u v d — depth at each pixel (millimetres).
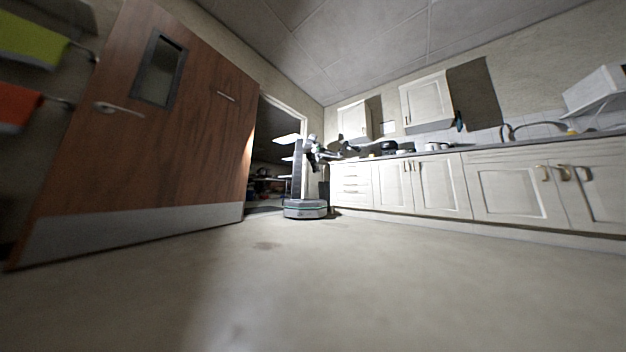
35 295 421
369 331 330
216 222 1132
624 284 513
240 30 1529
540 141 921
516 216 946
